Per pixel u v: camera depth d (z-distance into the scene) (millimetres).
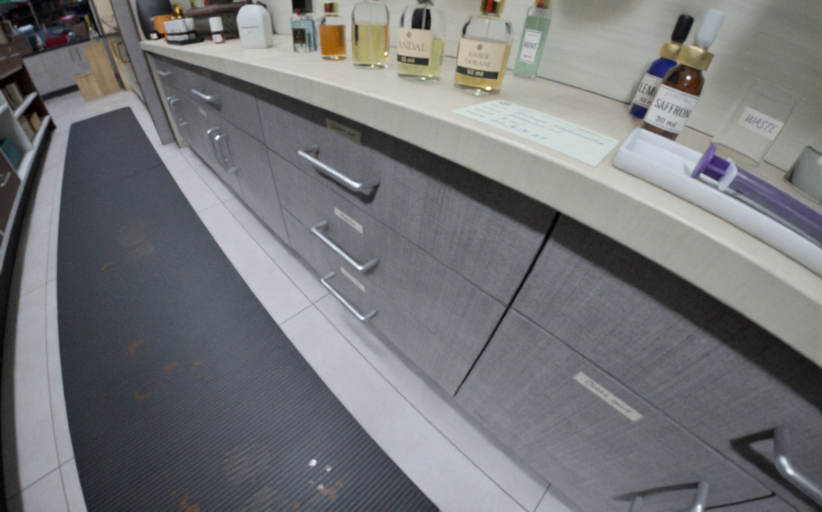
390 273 422
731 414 154
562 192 157
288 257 797
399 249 375
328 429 482
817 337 83
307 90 289
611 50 279
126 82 2350
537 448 358
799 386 114
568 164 148
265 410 498
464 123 184
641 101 241
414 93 235
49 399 454
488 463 450
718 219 118
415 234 336
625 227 139
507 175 177
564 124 199
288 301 688
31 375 482
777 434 126
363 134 317
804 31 144
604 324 211
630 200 131
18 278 674
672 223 120
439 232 305
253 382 535
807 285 85
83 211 924
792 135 186
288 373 554
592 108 253
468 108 208
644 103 239
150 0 879
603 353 222
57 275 692
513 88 280
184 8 1013
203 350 575
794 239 94
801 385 113
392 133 233
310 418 494
